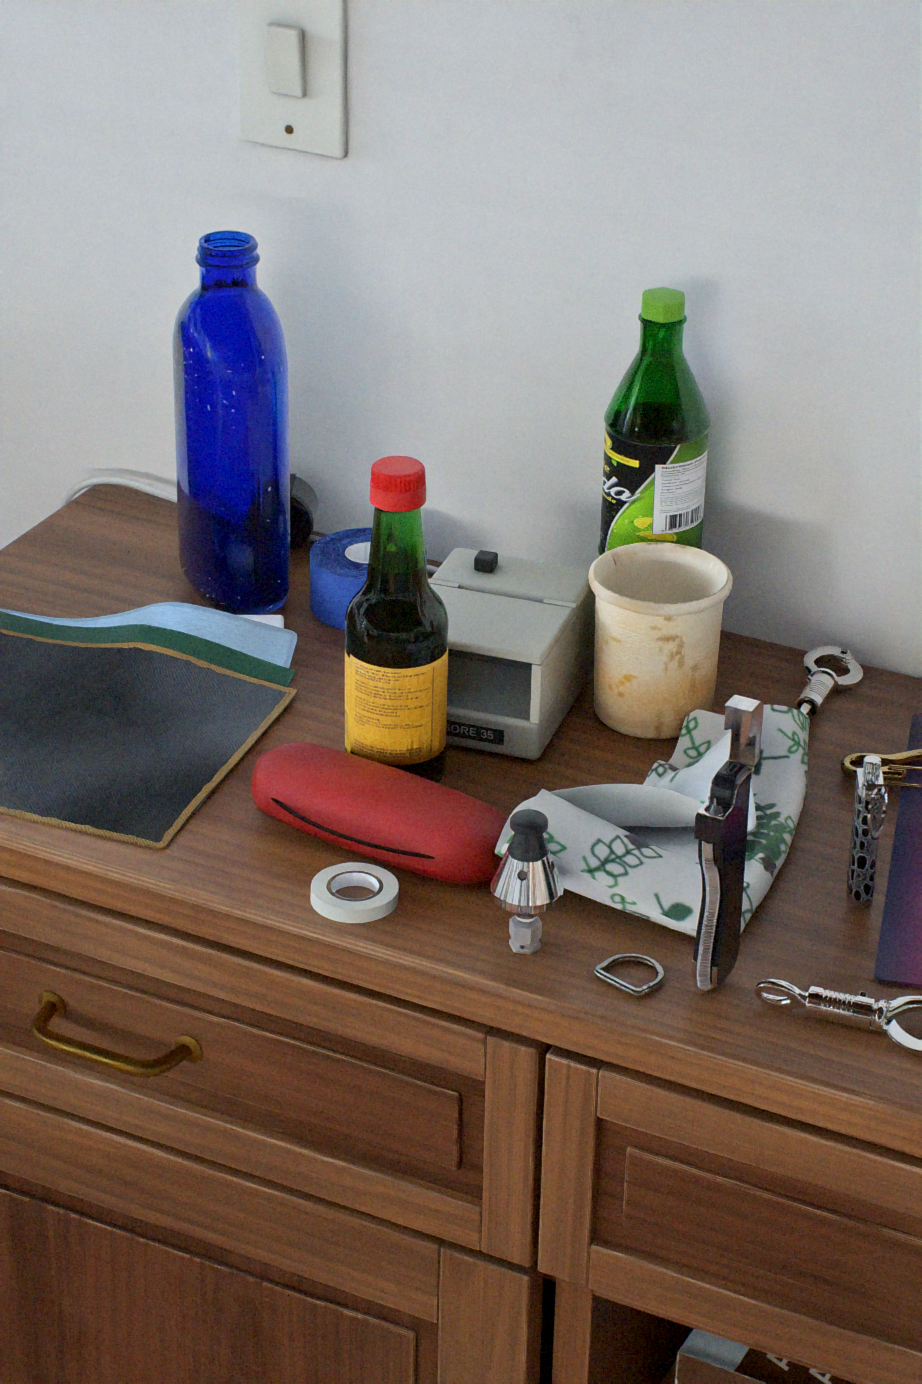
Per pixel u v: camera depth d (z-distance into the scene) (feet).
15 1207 5.948
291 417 6.540
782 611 6.191
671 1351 5.984
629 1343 5.711
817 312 5.861
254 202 6.341
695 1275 5.218
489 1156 5.299
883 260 5.750
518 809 5.403
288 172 6.270
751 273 5.889
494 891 5.148
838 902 5.371
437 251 6.190
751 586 6.199
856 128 5.659
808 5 5.596
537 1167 5.282
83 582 6.389
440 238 6.174
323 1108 5.446
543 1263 5.352
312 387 6.480
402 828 5.351
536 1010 5.108
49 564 6.459
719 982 5.104
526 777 5.726
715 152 5.811
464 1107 5.307
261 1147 5.548
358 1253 5.553
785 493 6.068
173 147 6.373
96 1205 5.857
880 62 5.581
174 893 5.375
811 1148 4.965
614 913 5.327
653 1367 5.895
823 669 6.002
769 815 5.503
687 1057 5.004
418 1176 5.431
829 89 5.649
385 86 6.077
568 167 5.969
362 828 5.388
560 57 5.872
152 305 6.578
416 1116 5.351
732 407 6.037
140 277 6.560
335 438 6.511
